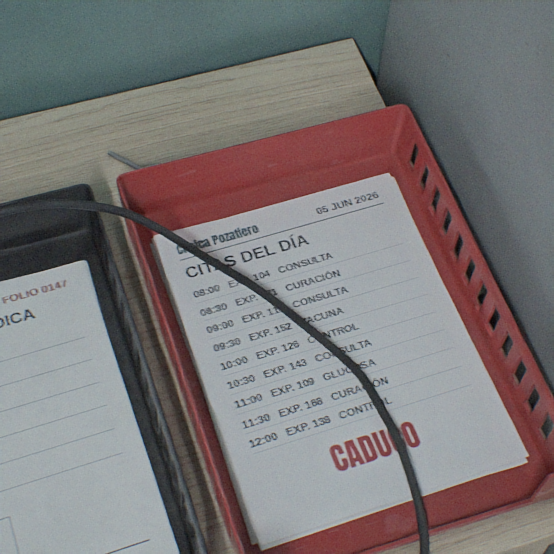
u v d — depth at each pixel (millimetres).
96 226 1024
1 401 979
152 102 1145
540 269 999
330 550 931
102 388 988
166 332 954
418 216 1087
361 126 1077
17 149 1112
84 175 1100
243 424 976
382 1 1193
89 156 1111
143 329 1024
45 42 1090
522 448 975
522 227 1011
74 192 1020
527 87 935
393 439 957
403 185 1104
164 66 1168
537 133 939
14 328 1012
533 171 964
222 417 978
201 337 1013
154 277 1045
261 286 1040
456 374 1006
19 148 1112
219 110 1143
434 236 1075
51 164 1105
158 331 1024
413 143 1078
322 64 1176
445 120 1113
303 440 971
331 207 1084
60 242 1059
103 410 978
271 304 1015
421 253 1063
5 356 999
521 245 1023
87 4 1068
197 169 1049
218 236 1064
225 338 1014
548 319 1010
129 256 1060
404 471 942
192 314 1024
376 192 1094
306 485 952
